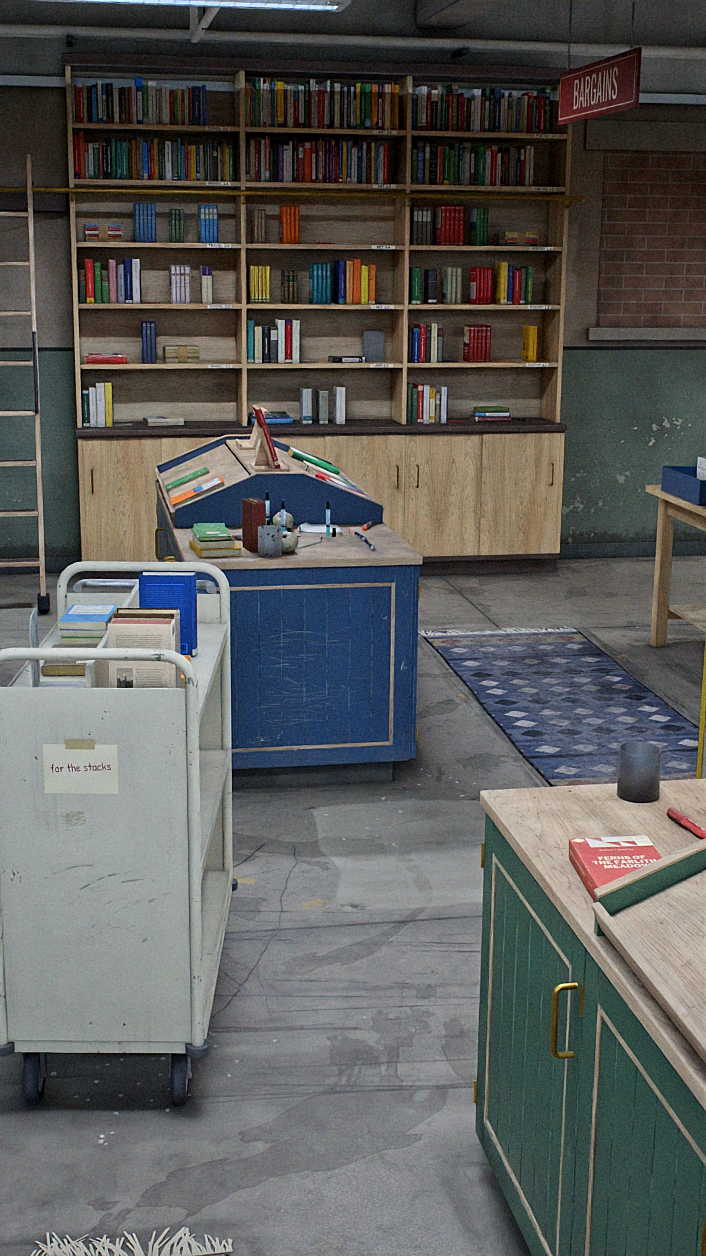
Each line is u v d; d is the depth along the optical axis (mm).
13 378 8515
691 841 2713
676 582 8705
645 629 7625
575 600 8237
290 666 5217
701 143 8867
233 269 8573
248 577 5113
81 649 3056
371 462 8572
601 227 8893
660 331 9059
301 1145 3227
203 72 8161
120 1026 3257
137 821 3146
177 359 8455
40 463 7791
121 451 8324
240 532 5582
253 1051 3602
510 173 8463
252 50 8327
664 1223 2098
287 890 4502
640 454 9267
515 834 2738
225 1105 3375
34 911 3193
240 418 8594
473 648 7217
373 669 5272
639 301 9035
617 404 9166
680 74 8766
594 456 9218
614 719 6151
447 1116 3340
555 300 8736
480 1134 3068
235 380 8721
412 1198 3052
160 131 8192
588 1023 2376
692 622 6976
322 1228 2956
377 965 4038
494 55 8558
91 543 8414
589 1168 2397
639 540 9397
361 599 5205
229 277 8580
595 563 9207
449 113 8328
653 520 9382
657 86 8759
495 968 2931
